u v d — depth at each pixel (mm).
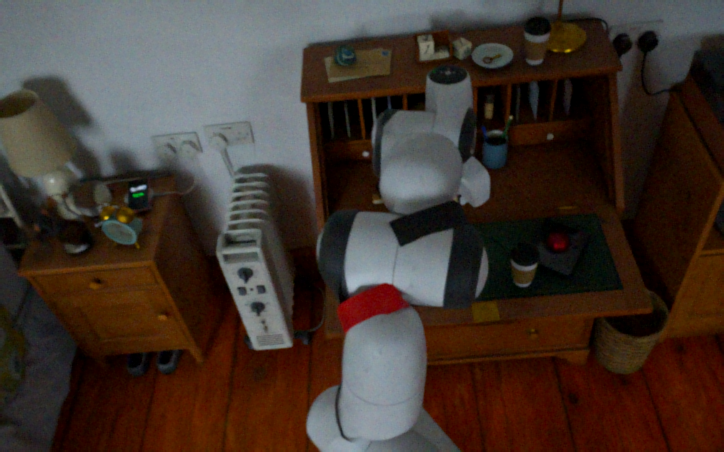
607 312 1531
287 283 2340
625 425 2125
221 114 2073
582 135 1905
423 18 1852
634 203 2414
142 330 2239
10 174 2230
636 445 2079
